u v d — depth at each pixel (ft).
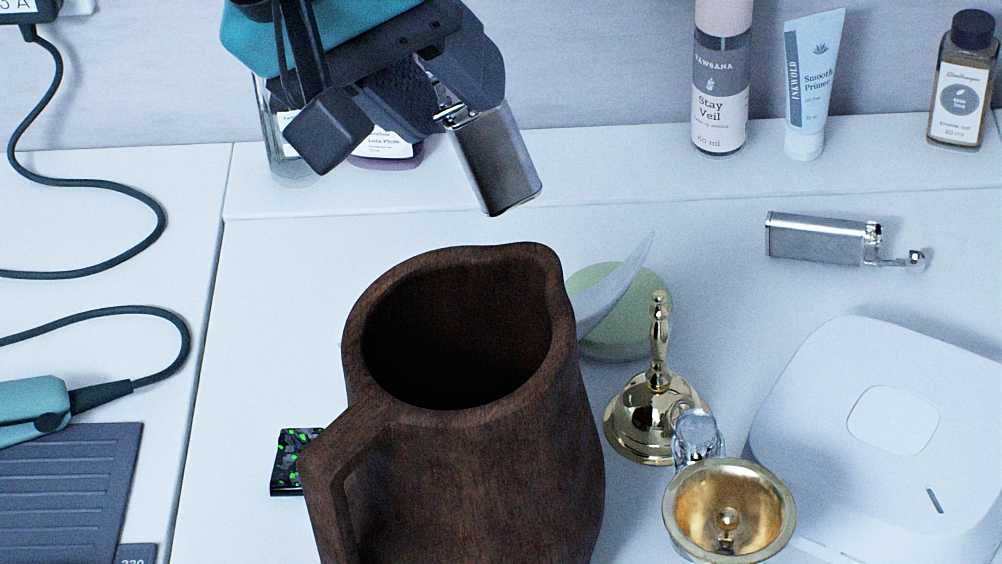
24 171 3.762
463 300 2.744
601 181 3.670
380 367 2.740
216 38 3.725
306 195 3.694
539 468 2.577
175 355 3.383
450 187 3.685
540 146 3.762
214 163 3.786
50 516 3.101
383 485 2.622
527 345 2.791
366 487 2.674
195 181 3.747
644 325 3.291
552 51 3.746
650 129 3.781
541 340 2.752
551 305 2.595
